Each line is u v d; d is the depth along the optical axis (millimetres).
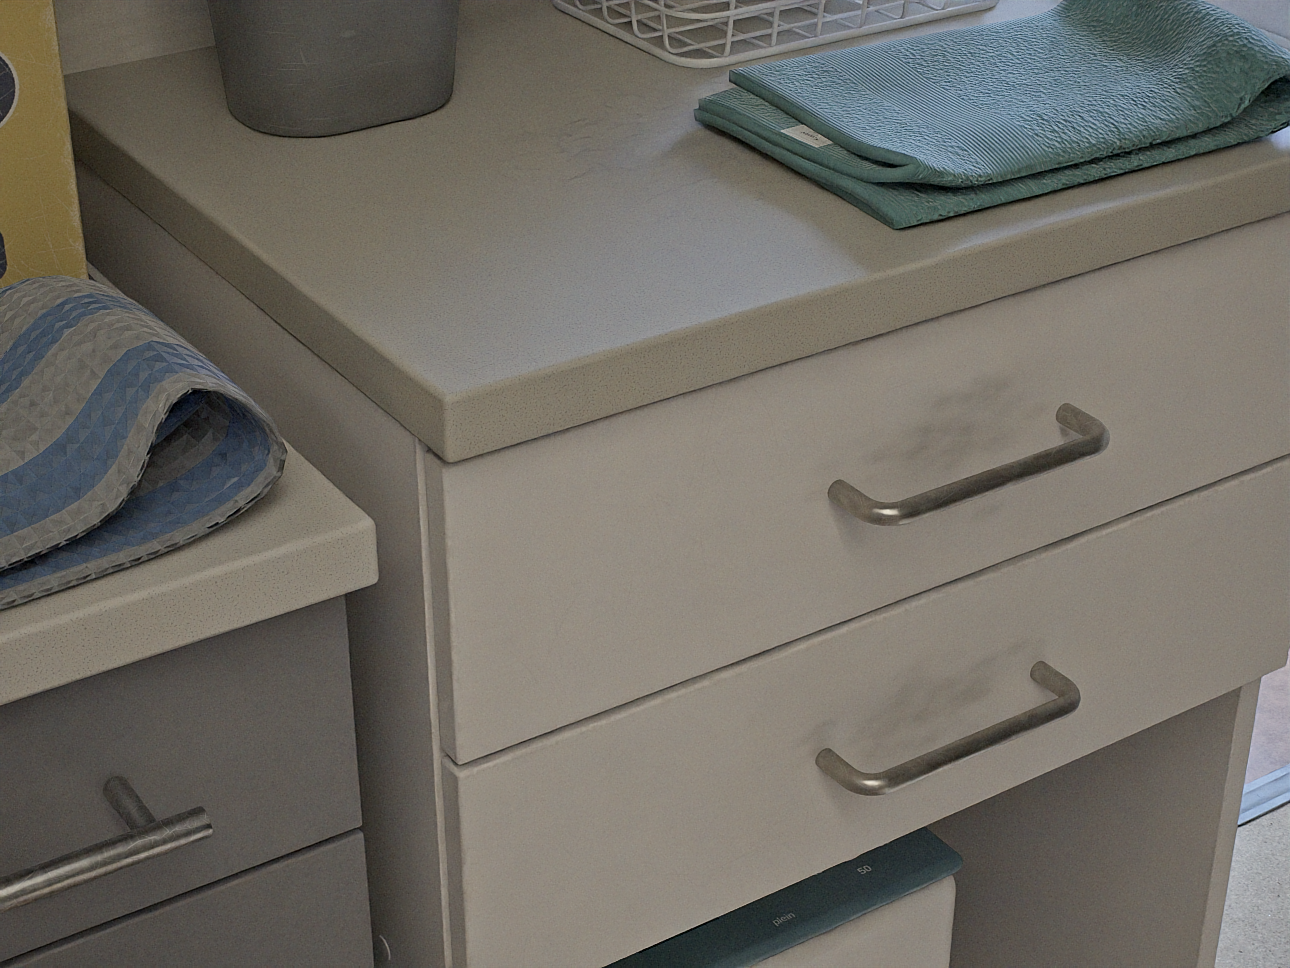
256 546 823
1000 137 988
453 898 951
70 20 1114
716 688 973
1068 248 965
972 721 1081
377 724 965
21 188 951
